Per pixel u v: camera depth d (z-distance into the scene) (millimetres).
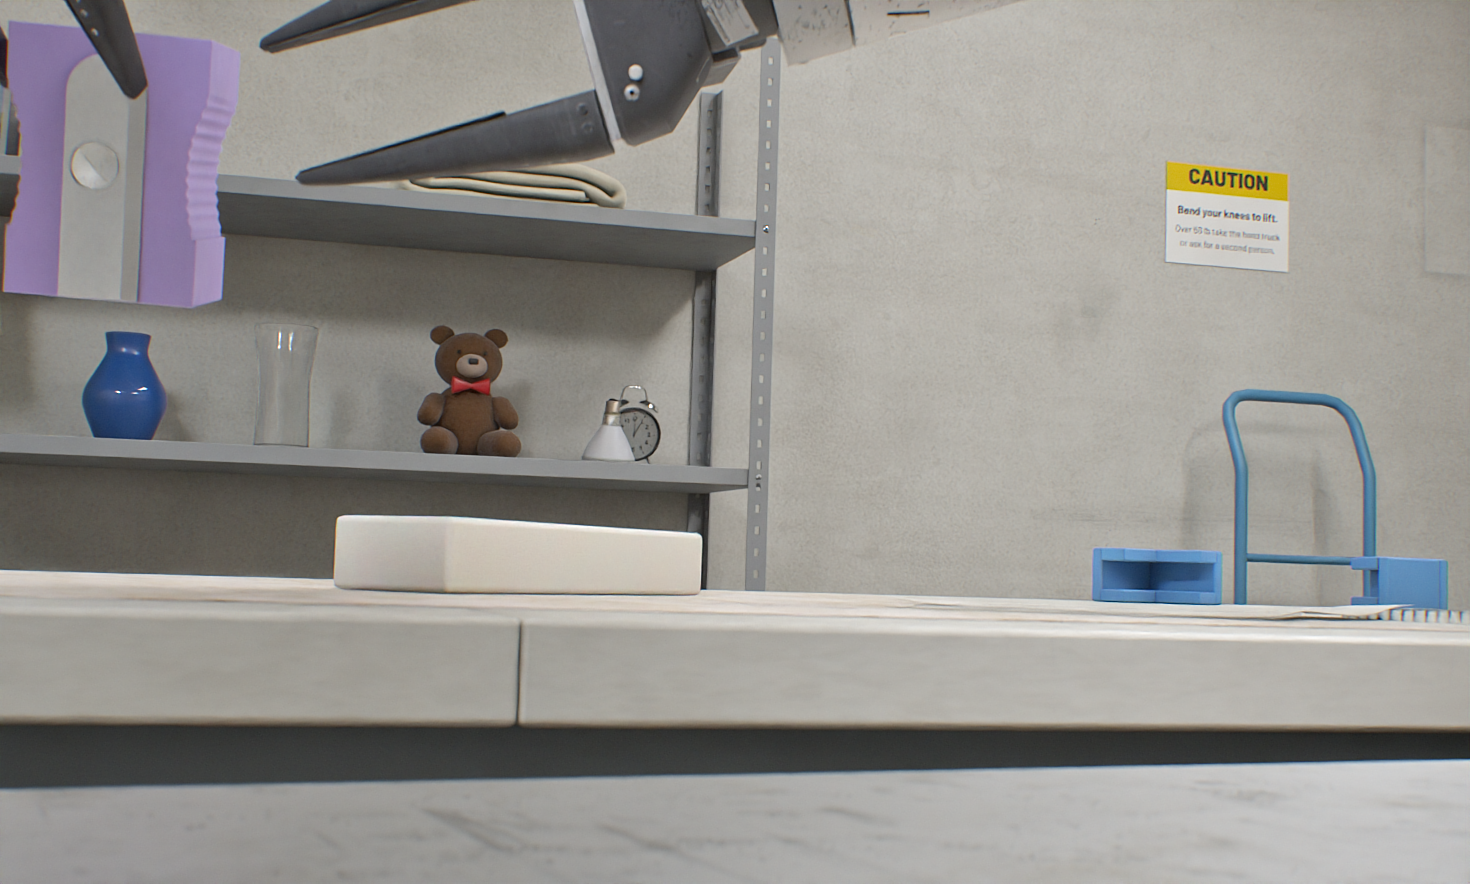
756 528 3557
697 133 3572
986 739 650
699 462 3525
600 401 3485
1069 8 3818
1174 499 3819
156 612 548
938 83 3723
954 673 618
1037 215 3769
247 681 553
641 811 423
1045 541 3729
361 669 563
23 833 361
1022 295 3748
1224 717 646
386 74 3407
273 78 3348
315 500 3324
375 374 3368
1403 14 4052
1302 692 655
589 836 381
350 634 562
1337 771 567
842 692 606
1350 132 3994
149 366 3037
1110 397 3791
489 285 3438
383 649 565
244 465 2980
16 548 3176
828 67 3658
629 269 3516
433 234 3240
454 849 358
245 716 552
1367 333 3976
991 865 358
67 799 413
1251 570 3860
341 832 376
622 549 1074
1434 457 4005
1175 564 1725
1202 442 3845
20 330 3199
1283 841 405
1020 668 625
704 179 3563
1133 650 637
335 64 3381
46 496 3195
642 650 588
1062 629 638
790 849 371
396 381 3378
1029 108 3778
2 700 533
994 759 650
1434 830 432
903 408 3659
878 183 3673
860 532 3617
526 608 686
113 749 567
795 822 412
